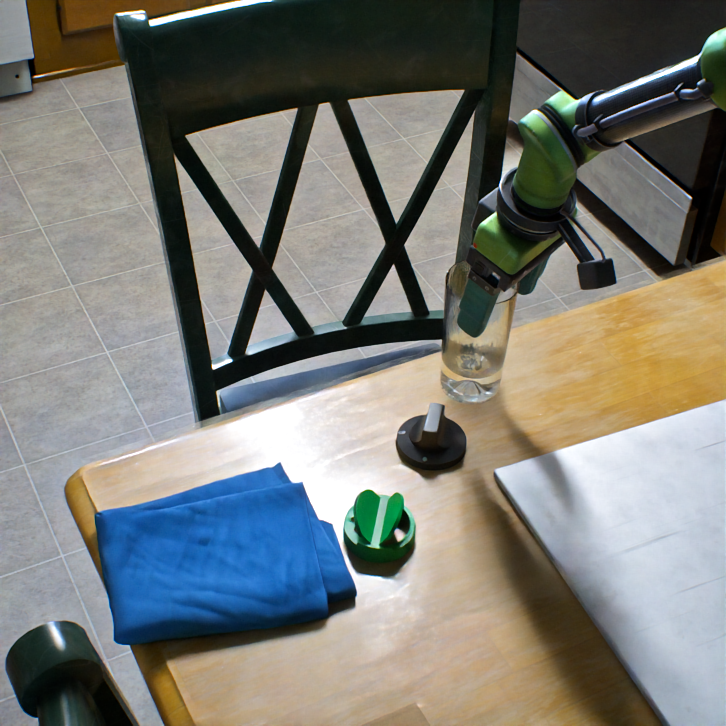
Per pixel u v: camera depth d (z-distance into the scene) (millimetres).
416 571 1122
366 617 1082
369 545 1118
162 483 1189
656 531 1154
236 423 1253
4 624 1978
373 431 1252
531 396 1299
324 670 1040
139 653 1058
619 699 1030
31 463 2238
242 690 1023
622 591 1101
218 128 3104
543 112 1035
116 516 1117
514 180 1093
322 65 1507
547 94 2883
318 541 1126
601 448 1232
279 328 2542
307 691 1025
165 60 1413
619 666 1054
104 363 2443
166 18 1405
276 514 1142
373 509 1144
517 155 3063
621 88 968
